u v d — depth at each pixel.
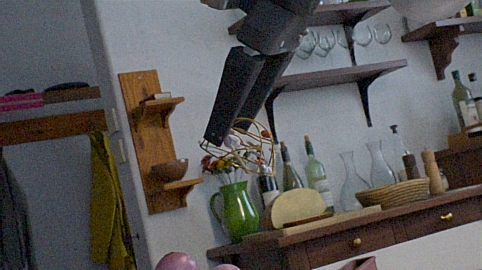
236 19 2.905
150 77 2.660
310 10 0.659
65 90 4.488
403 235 2.517
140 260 2.624
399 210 2.466
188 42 2.781
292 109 2.945
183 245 2.605
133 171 2.577
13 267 4.275
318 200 2.484
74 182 4.677
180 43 2.763
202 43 2.809
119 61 2.631
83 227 4.647
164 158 2.621
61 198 4.619
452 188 3.171
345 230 2.408
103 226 4.557
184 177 2.660
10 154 4.528
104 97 2.690
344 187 2.989
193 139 2.708
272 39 0.635
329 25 3.122
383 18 3.274
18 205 4.346
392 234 2.496
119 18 2.665
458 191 2.622
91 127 4.715
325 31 3.105
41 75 4.718
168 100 2.495
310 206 2.456
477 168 3.043
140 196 2.568
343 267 0.463
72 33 4.874
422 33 3.192
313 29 3.077
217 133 0.681
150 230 2.558
